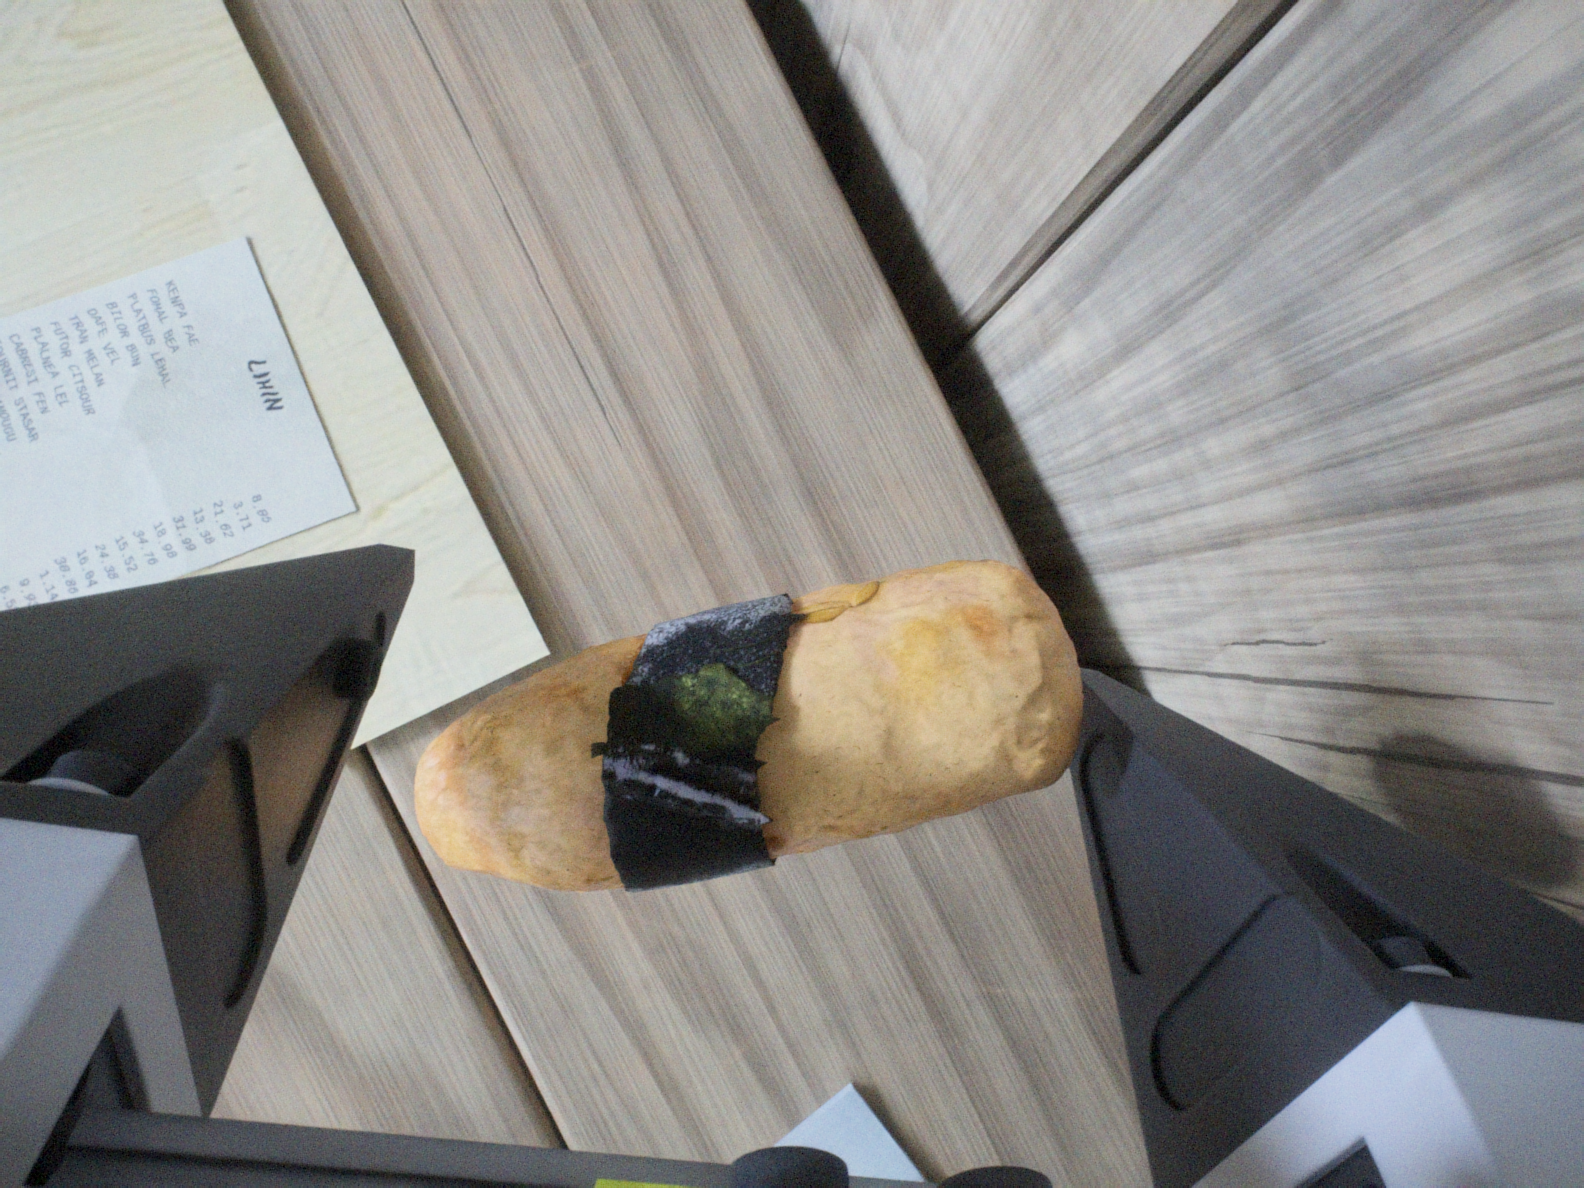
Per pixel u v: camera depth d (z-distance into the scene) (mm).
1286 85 122
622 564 225
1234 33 128
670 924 222
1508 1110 67
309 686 88
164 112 216
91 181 214
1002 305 238
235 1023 85
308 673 87
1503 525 123
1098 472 216
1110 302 181
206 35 218
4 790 62
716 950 223
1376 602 151
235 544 213
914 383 233
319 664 90
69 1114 59
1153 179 154
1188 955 98
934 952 228
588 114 228
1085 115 162
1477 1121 65
